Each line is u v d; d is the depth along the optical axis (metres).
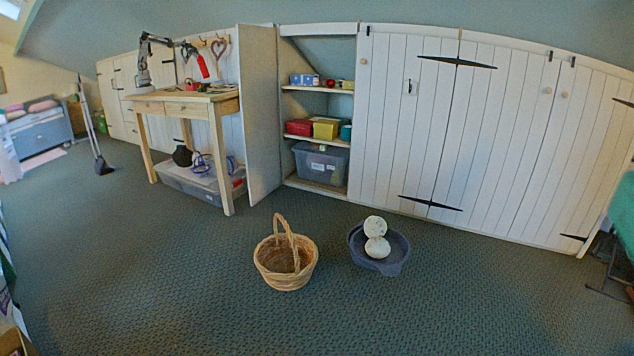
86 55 2.465
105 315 0.832
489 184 1.268
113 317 0.834
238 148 2.011
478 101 1.136
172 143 2.406
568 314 0.821
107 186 1.857
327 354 0.813
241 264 1.210
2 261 0.782
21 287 0.812
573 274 1.030
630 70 0.692
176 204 1.667
